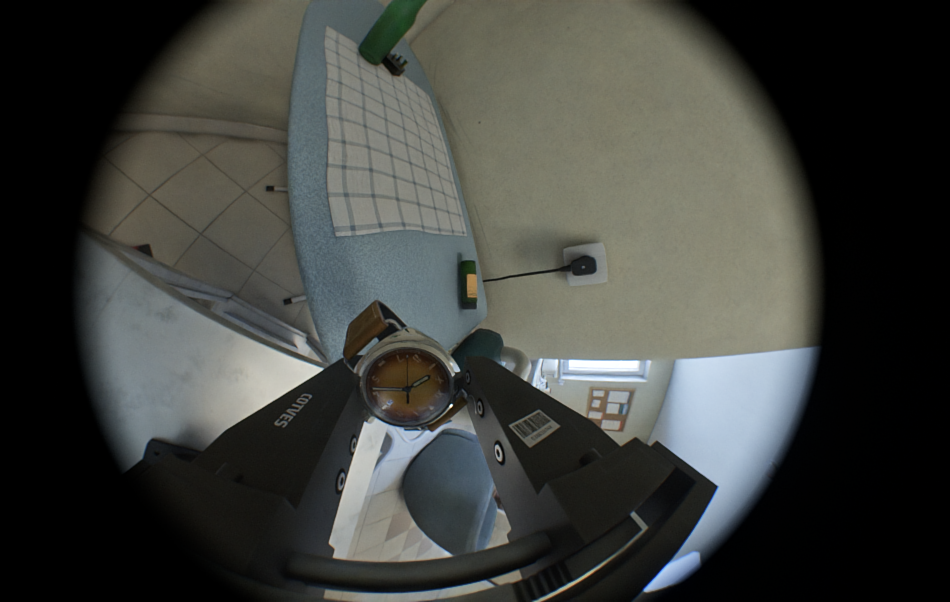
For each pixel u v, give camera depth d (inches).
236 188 19.26
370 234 8.01
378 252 8.32
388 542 27.77
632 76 5.51
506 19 7.99
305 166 5.42
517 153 13.17
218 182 16.50
